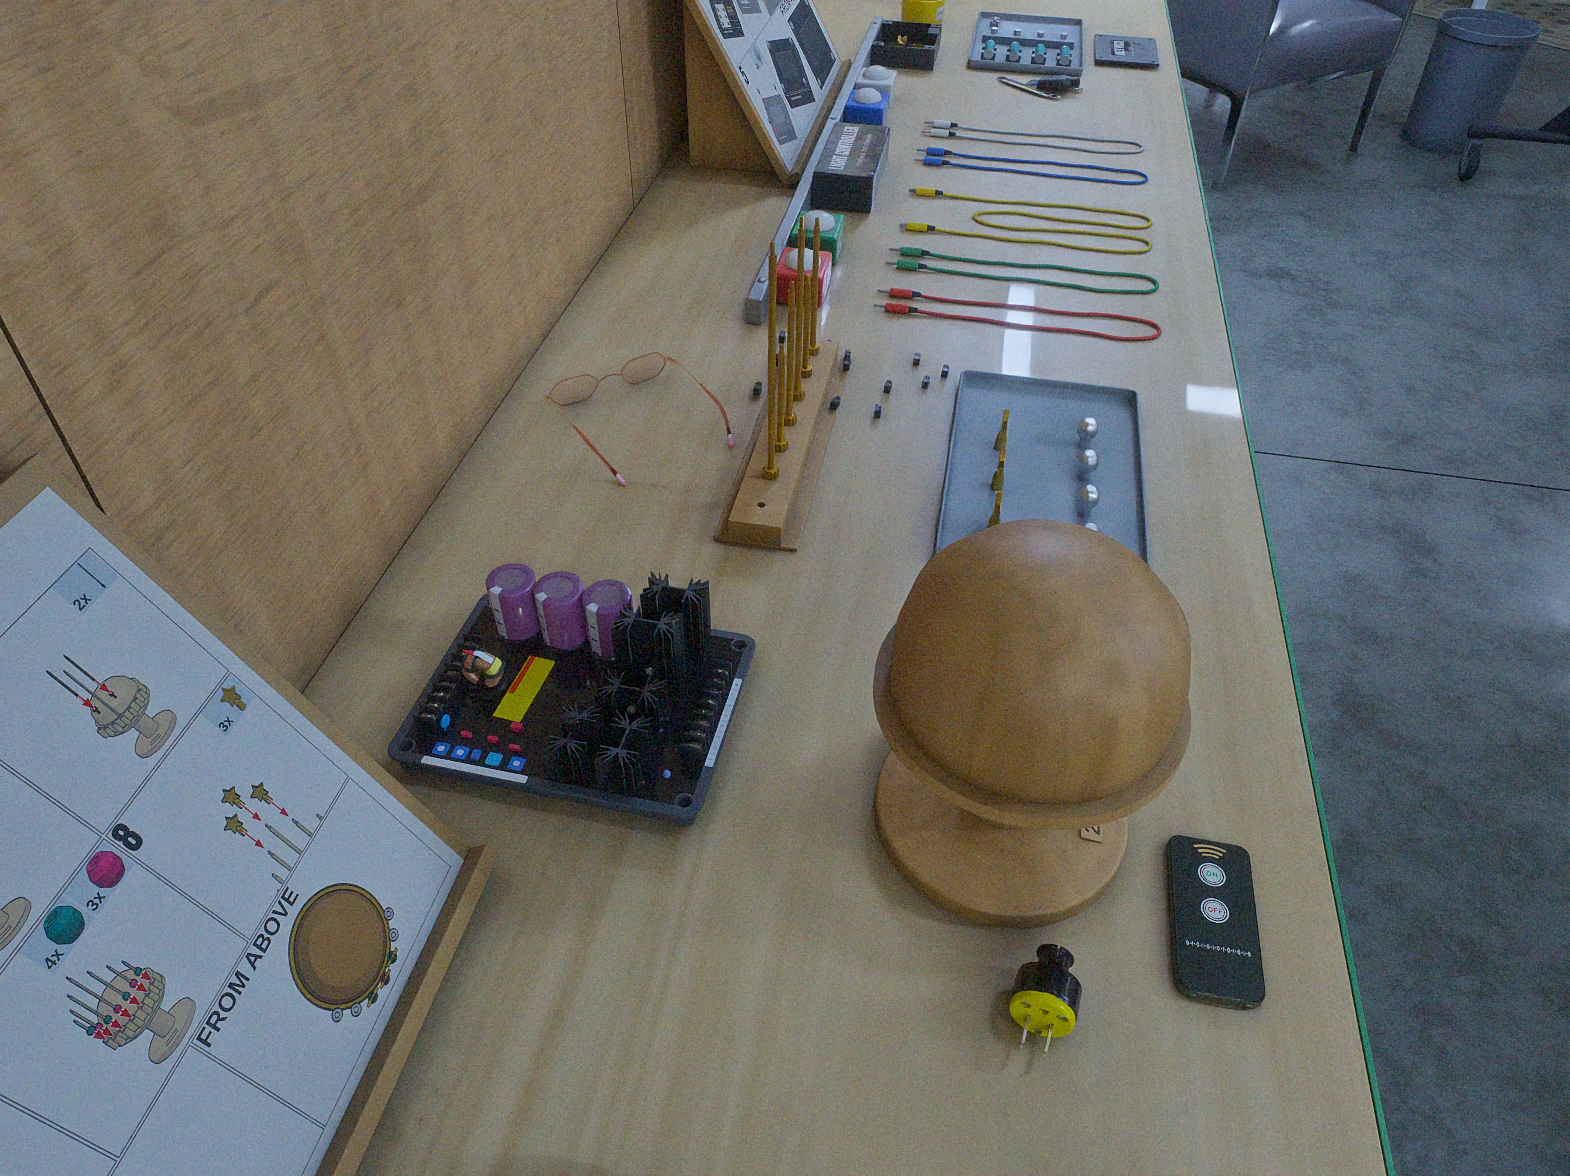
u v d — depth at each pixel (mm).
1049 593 548
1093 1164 557
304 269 708
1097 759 544
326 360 747
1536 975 1558
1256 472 983
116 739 499
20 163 490
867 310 1181
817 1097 578
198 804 525
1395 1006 1520
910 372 1093
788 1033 603
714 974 627
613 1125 566
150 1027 482
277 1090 525
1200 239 1319
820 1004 615
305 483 744
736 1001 616
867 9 1962
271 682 576
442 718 725
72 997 458
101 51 525
